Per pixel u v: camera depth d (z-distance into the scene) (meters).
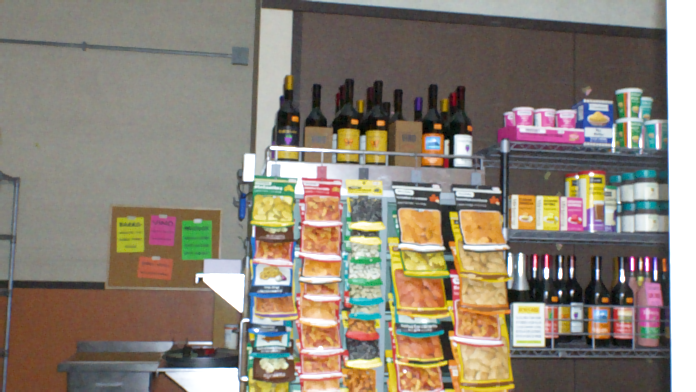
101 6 4.306
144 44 4.328
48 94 4.218
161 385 4.186
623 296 2.422
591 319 2.360
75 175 4.205
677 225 0.904
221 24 4.411
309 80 2.959
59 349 4.115
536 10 3.142
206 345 3.660
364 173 2.262
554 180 3.092
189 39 4.373
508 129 2.434
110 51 4.293
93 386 3.679
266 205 2.130
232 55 4.361
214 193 4.322
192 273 4.254
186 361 2.957
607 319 2.370
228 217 4.324
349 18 3.007
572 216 2.407
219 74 4.384
